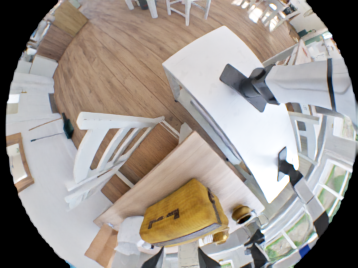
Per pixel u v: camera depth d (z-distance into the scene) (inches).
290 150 12.14
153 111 40.25
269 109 11.17
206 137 41.69
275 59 26.35
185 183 12.30
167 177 12.17
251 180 23.15
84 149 7.46
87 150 8.06
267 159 12.18
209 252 18.22
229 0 28.57
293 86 3.01
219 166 12.02
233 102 11.10
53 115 31.93
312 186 10.30
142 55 36.84
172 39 35.87
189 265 6.57
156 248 16.20
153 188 12.43
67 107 38.93
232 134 11.59
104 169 15.65
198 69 10.60
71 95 38.01
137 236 8.61
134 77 38.25
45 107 25.13
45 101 25.41
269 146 11.89
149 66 37.71
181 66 10.55
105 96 39.02
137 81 38.52
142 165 24.26
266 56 35.98
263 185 12.89
